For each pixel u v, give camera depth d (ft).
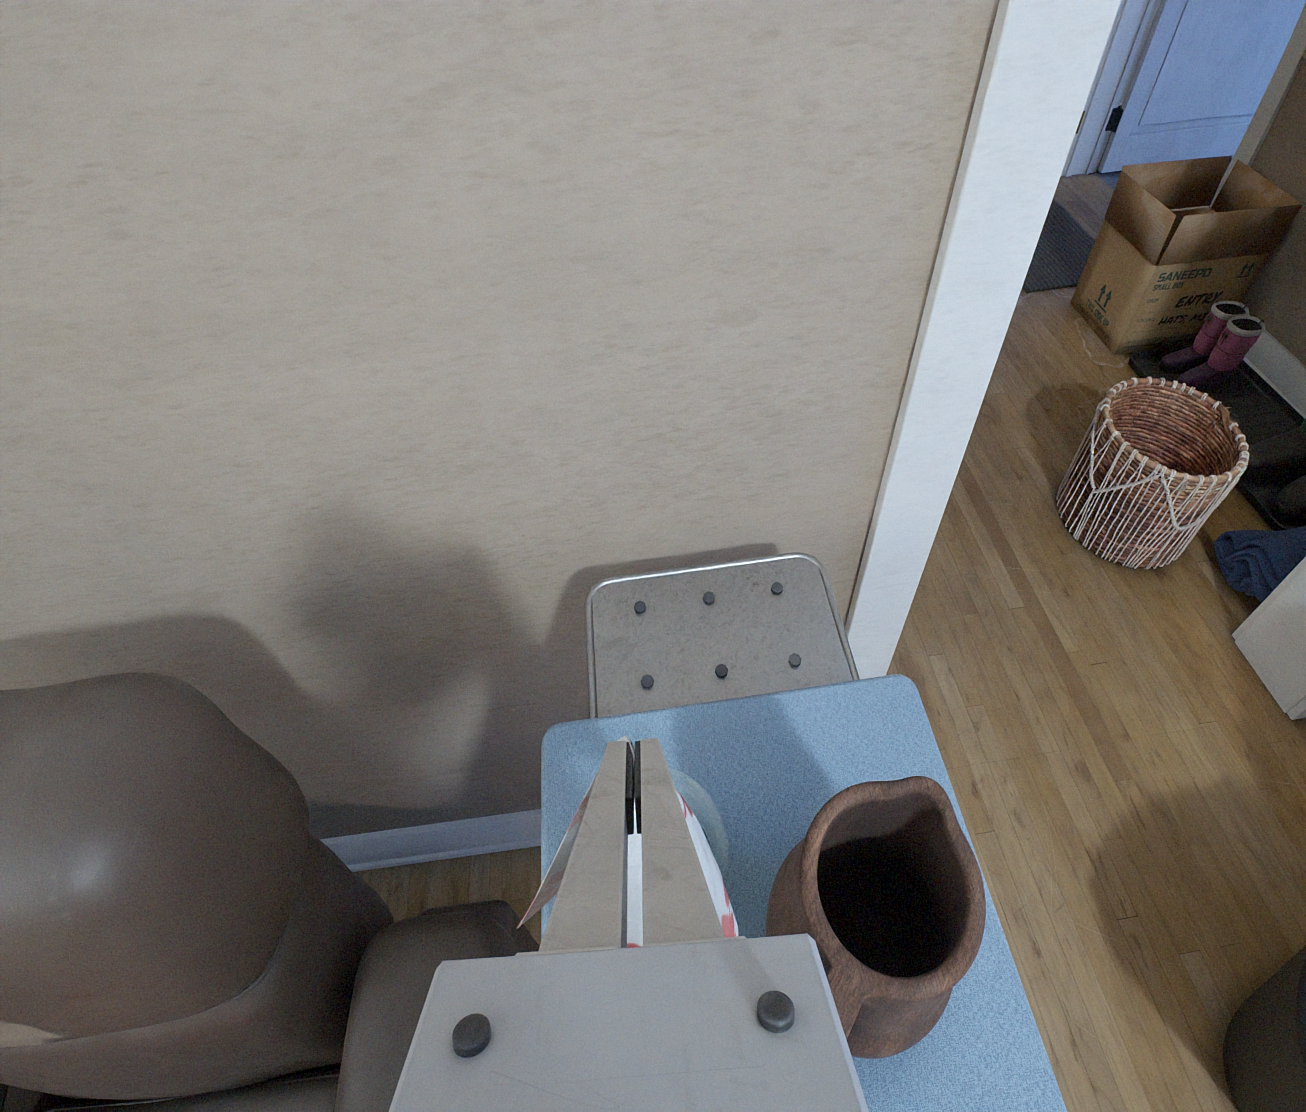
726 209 1.902
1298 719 5.003
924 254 2.069
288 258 1.843
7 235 1.705
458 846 4.665
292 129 1.629
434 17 1.512
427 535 2.648
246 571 2.662
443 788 4.171
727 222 1.929
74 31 1.438
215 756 1.845
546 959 0.387
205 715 1.861
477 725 3.692
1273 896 4.299
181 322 1.928
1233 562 5.586
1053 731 5.055
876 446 2.608
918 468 2.633
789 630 2.383
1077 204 9.897
